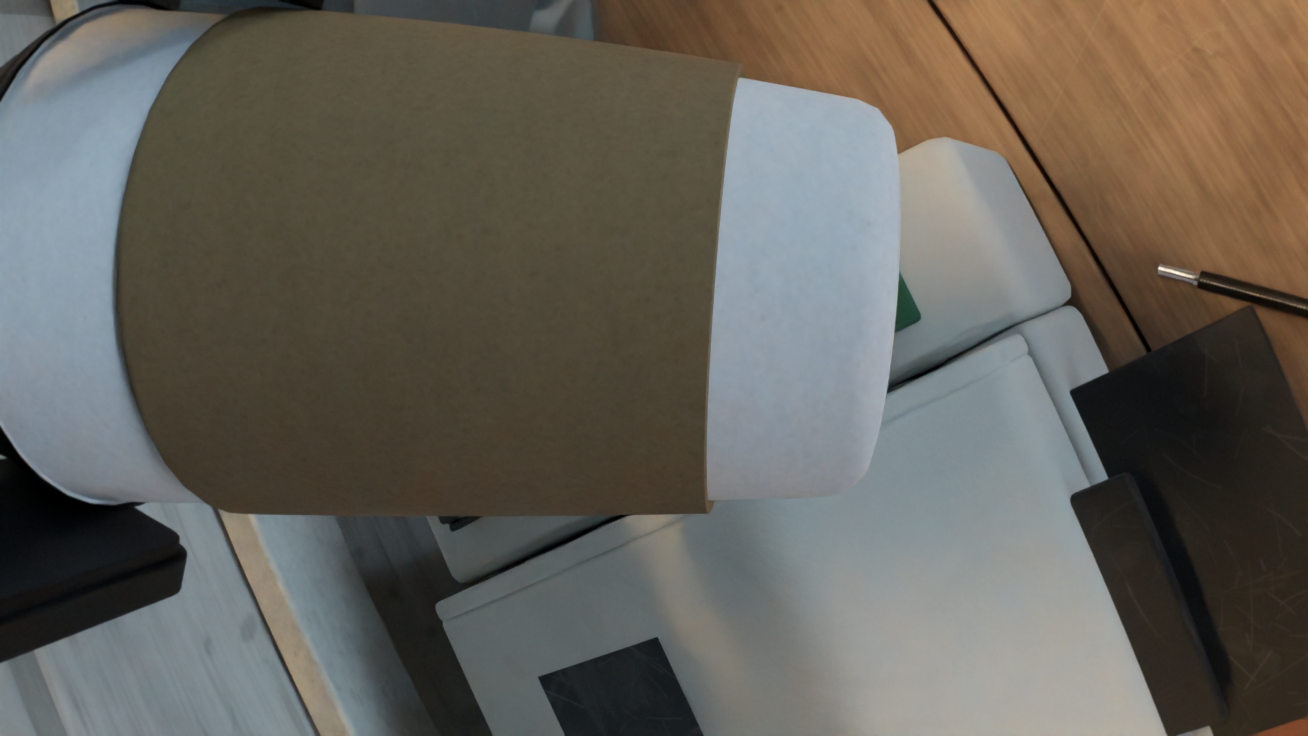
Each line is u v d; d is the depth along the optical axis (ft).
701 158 0.280
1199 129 0.959
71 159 0.281
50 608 0.299
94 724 1.005
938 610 0.744
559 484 0.311
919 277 0.887
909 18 1.122
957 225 0.879
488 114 0.284
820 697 0.758
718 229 0.276
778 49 1.223
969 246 0.876
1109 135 1.016
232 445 0.301
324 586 1.241
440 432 0.294
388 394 0.286
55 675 0.998
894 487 0.756
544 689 0.926
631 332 0.277
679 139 0.283
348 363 0.282
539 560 0.906
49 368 0.291
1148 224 1.007
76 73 0.295
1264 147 0.923
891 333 0.289
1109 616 0.732
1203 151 0.960
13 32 1.351
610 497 0.319
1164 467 0.802
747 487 0.323
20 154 0.281
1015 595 0.738
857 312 0.281
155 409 0.292
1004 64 1.068
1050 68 1.040
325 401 0.288
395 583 1.440
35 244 0.279
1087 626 0.729
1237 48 0.921
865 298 0.281
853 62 1.171
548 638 0.913
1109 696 0.722
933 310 0.884
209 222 0.274
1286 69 0.895
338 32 0.308
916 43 1.122
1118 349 1.046
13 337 0.286
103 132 0.284
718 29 1.266
